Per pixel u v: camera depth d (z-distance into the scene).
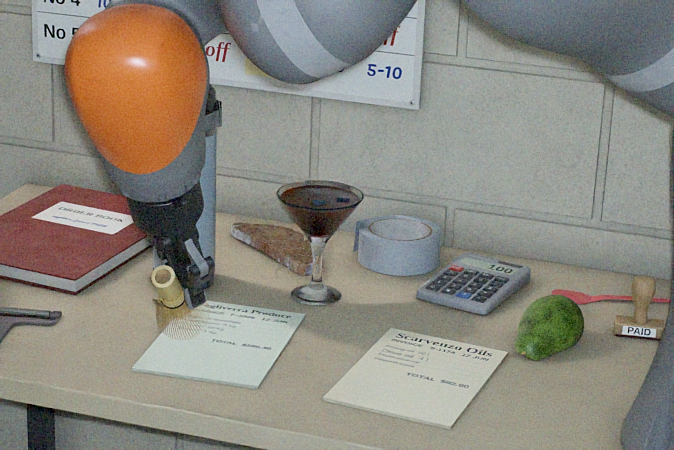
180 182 1.547
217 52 2.235
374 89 2.180
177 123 1.476
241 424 1.714
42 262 2.057
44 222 2.193
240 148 2.286
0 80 2.375
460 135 2.177
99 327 1.929
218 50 2.234
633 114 2.092
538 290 2.090
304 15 1.352
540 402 1.785
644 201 2.125
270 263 2.143
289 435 1.700
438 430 1.713
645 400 1.667
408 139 2.202
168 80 1.437
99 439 2.522
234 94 2.263
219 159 2.303
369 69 2.173
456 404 1.763
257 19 1.369
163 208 1.579
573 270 2.161
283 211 2.296
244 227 2.231
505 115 2.148
